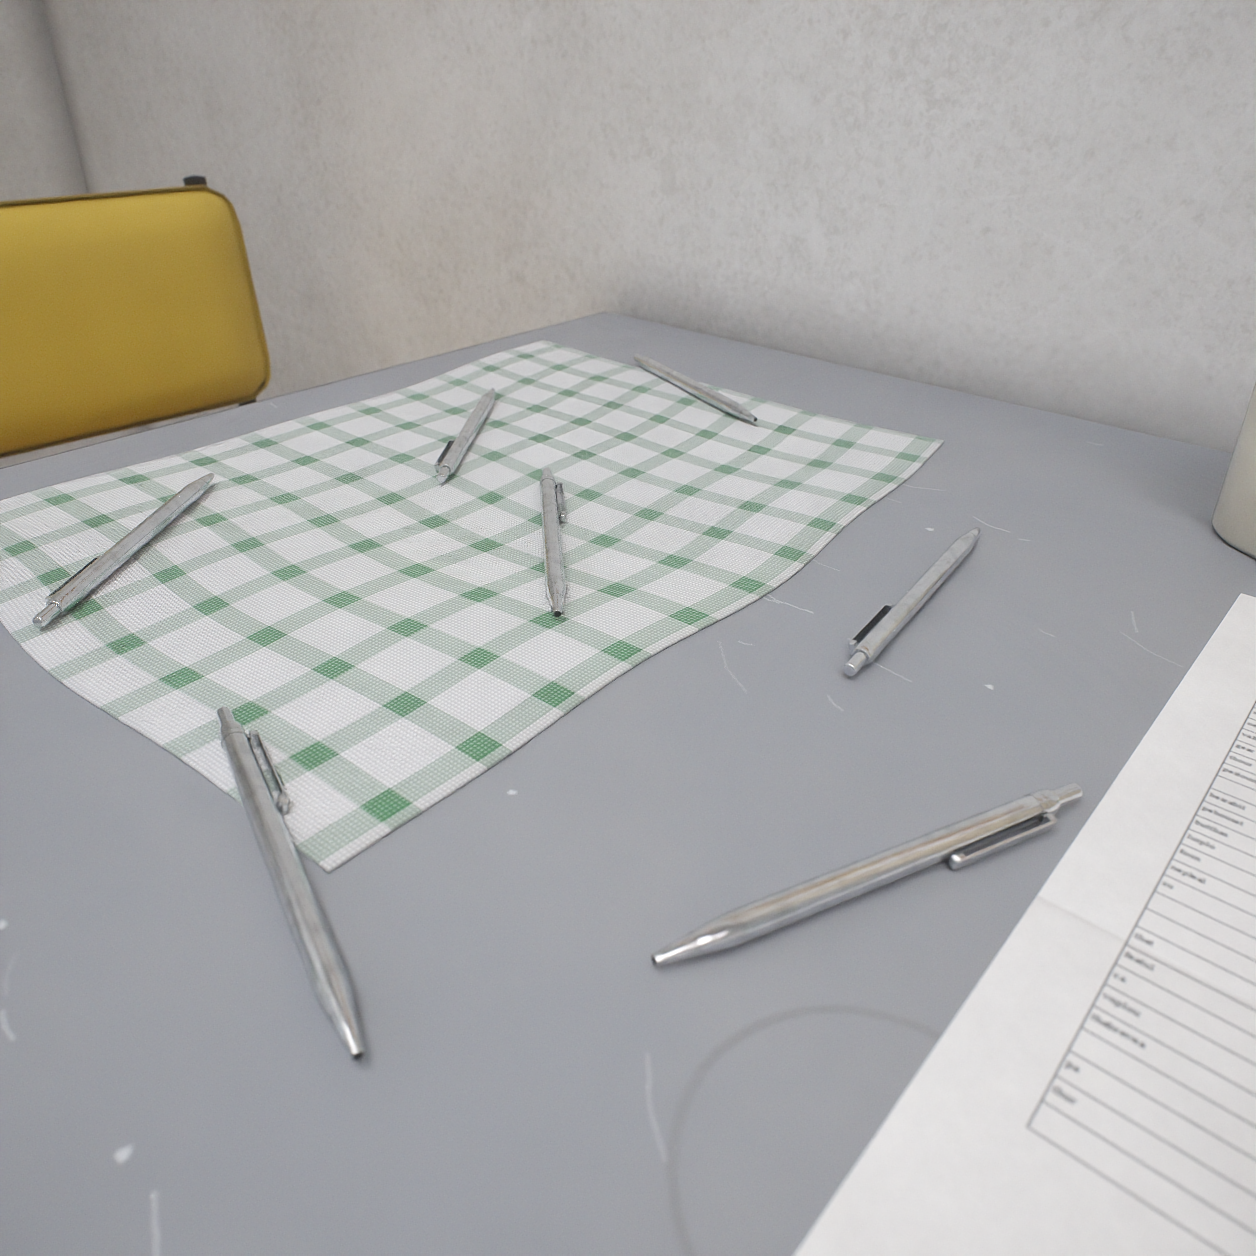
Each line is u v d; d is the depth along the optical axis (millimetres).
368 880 248
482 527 425
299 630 349
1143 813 273
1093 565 404
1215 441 530
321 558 398
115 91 1150
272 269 1074
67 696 315
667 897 245
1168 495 468
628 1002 218
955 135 558
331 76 889
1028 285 563
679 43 649
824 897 237
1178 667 338
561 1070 203
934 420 556
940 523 437
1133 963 228
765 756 293
